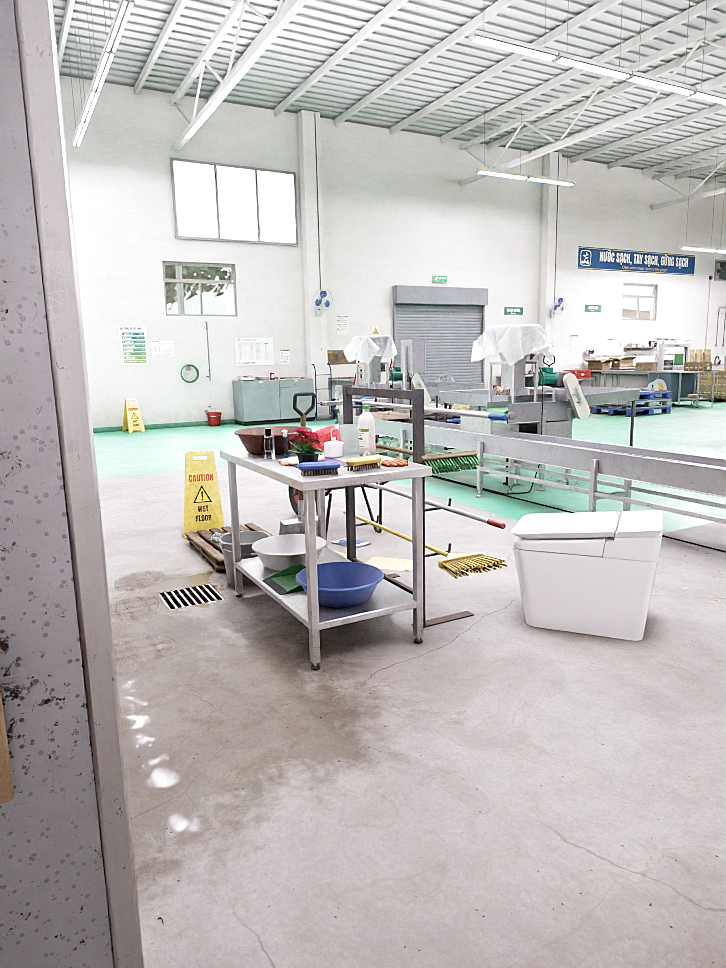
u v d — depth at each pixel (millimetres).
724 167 17890
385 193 14409
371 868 1690
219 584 3854
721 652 2854
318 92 12331
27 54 289
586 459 4937
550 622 3125
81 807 352
